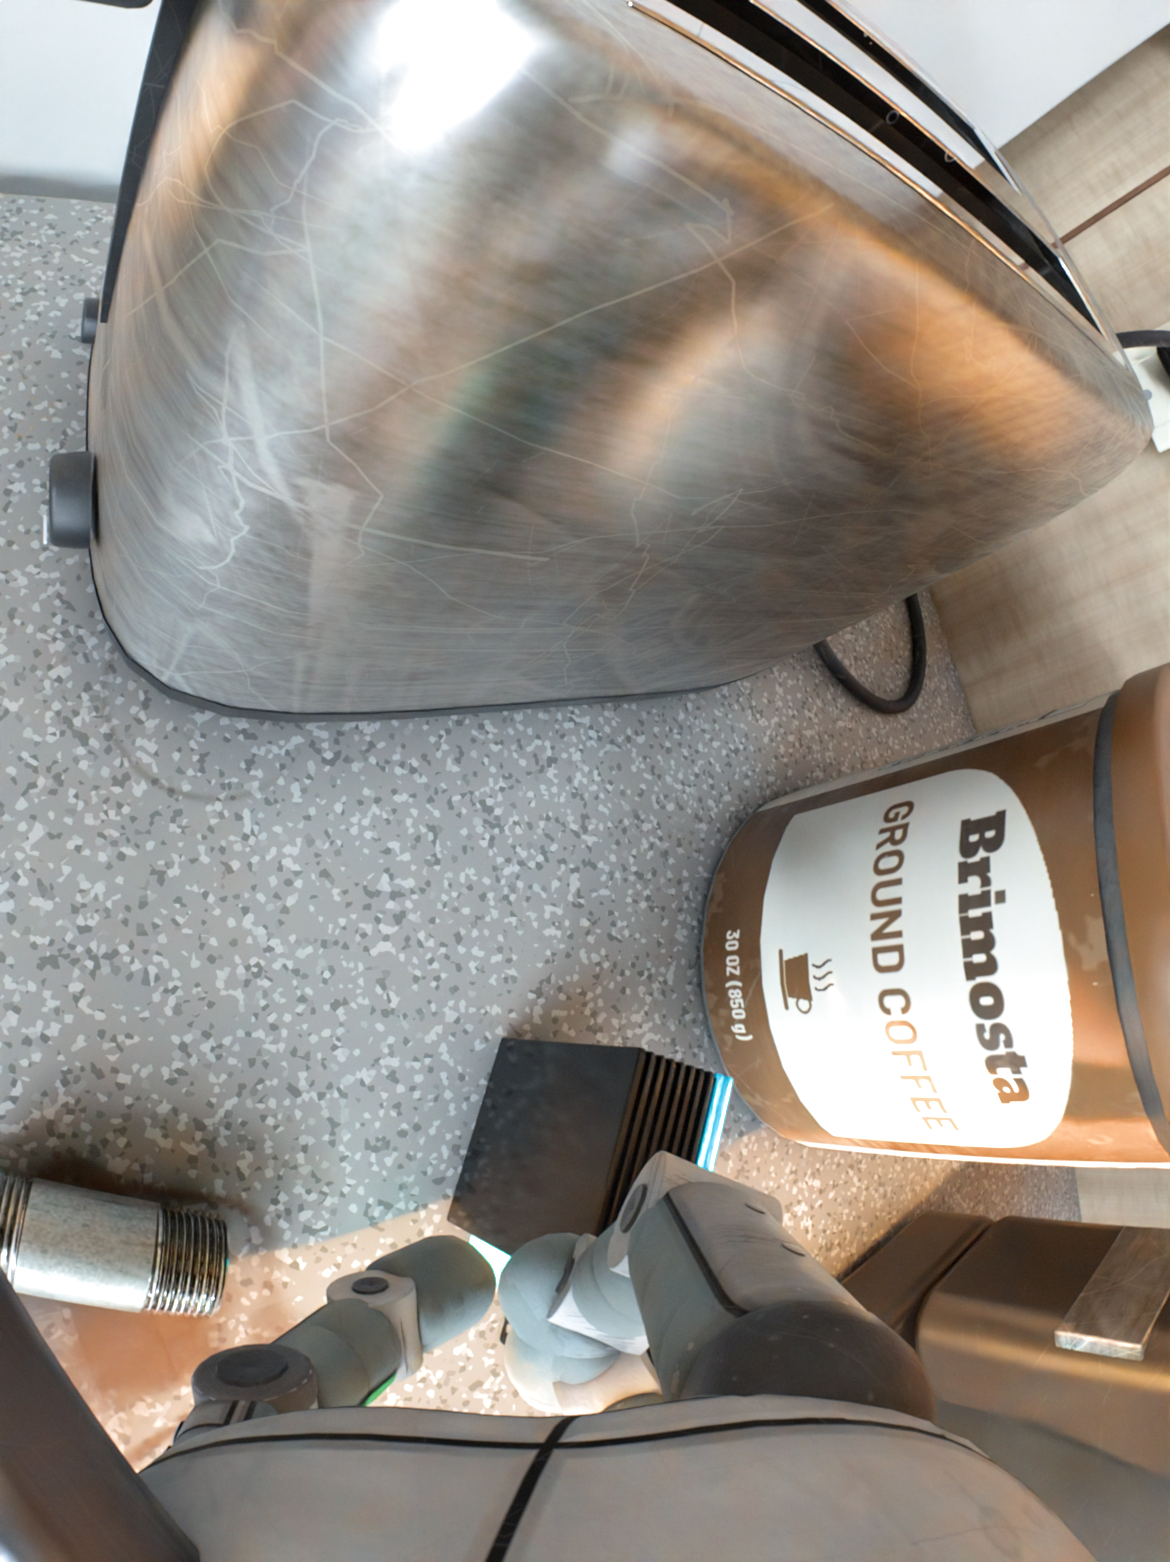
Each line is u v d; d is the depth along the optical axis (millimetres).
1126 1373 164
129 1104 168
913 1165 314
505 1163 193
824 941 230
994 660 431
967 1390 207
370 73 63
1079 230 344
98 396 158
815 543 170
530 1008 237
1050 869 174
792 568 182
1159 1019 144
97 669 193
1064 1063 166
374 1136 199
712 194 75
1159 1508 146
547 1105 191
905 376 111
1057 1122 174
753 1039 251
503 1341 173
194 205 84
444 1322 102
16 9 159
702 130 69
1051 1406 181
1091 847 167
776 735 336
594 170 71
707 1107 181
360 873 220
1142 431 161
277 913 204
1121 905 155
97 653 194
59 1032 164
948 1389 214
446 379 95
